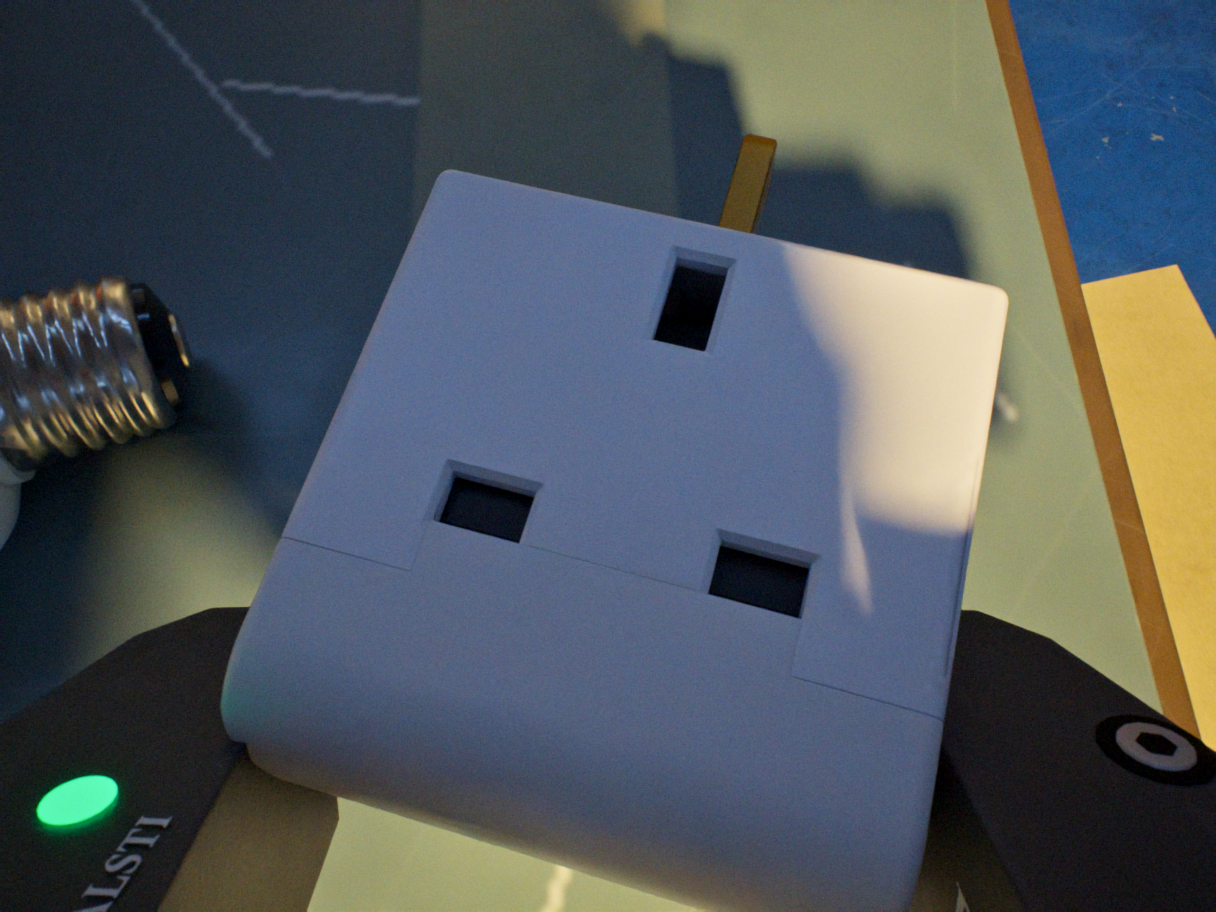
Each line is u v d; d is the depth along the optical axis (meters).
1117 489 0.162
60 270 0.184
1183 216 1.073
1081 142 1.116
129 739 0.077
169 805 0.070
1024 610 0.153
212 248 0.184
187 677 0.085
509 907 0.139
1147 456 0.452
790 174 0.187
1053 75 1.156
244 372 0.174
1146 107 1.133
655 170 0.188
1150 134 1.117
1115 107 1.134
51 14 0.209
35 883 0.064
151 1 0.210
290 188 0.189
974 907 0.071
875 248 0.180
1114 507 0.161
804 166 0.187
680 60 0.199
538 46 0.201
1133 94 1.140
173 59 0.203
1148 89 1.143
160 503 0.165
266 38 0.205
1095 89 1.145
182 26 0.207
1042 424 0.165
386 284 0.180
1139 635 0.151
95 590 0.159
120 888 0.063
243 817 0.076
